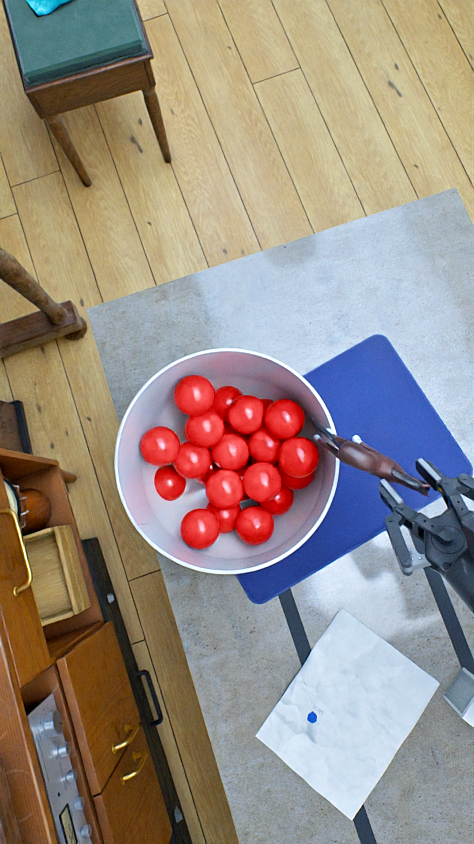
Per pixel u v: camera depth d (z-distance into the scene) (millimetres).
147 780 1322
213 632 921
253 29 1985
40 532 1381
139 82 1511
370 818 858
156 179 1888
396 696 880
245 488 829
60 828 948
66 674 1113
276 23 1986
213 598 932
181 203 1866
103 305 1043
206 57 1972
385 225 1047
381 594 920
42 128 1948
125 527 1668
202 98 1941
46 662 1038
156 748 1491
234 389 889
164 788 1440
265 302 1029
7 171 1921
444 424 966
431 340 1000
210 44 1982
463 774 864
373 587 923
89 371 1768
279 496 860
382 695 885
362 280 1028
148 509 829
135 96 1955
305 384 734
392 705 879
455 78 1909
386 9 1975
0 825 803
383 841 851
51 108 1509
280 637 915
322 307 1021
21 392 1765
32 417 1747
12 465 1349
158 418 888
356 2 1987
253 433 853
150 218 1861
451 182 1835
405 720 872
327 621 916
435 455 957
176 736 1550
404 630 908
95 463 1710
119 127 1934
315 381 992
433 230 1040
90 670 1221
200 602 931
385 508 943
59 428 1736
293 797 869
